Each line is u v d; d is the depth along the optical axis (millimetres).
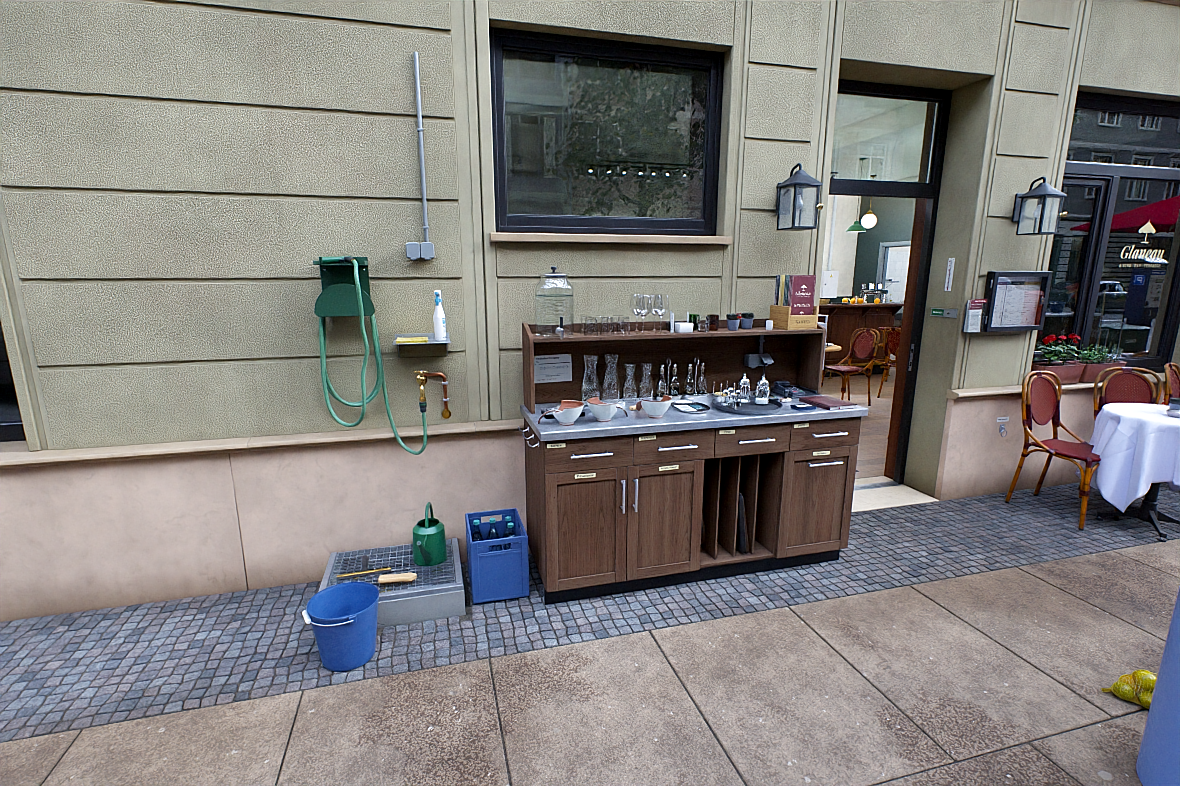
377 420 2991
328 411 2918
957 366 3943
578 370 3131
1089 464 3569
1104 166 4046
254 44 2522
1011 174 3731
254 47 2524
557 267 3075
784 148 3278
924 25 3355
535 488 2887
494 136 2942
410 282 2895
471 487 3173
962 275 3839
